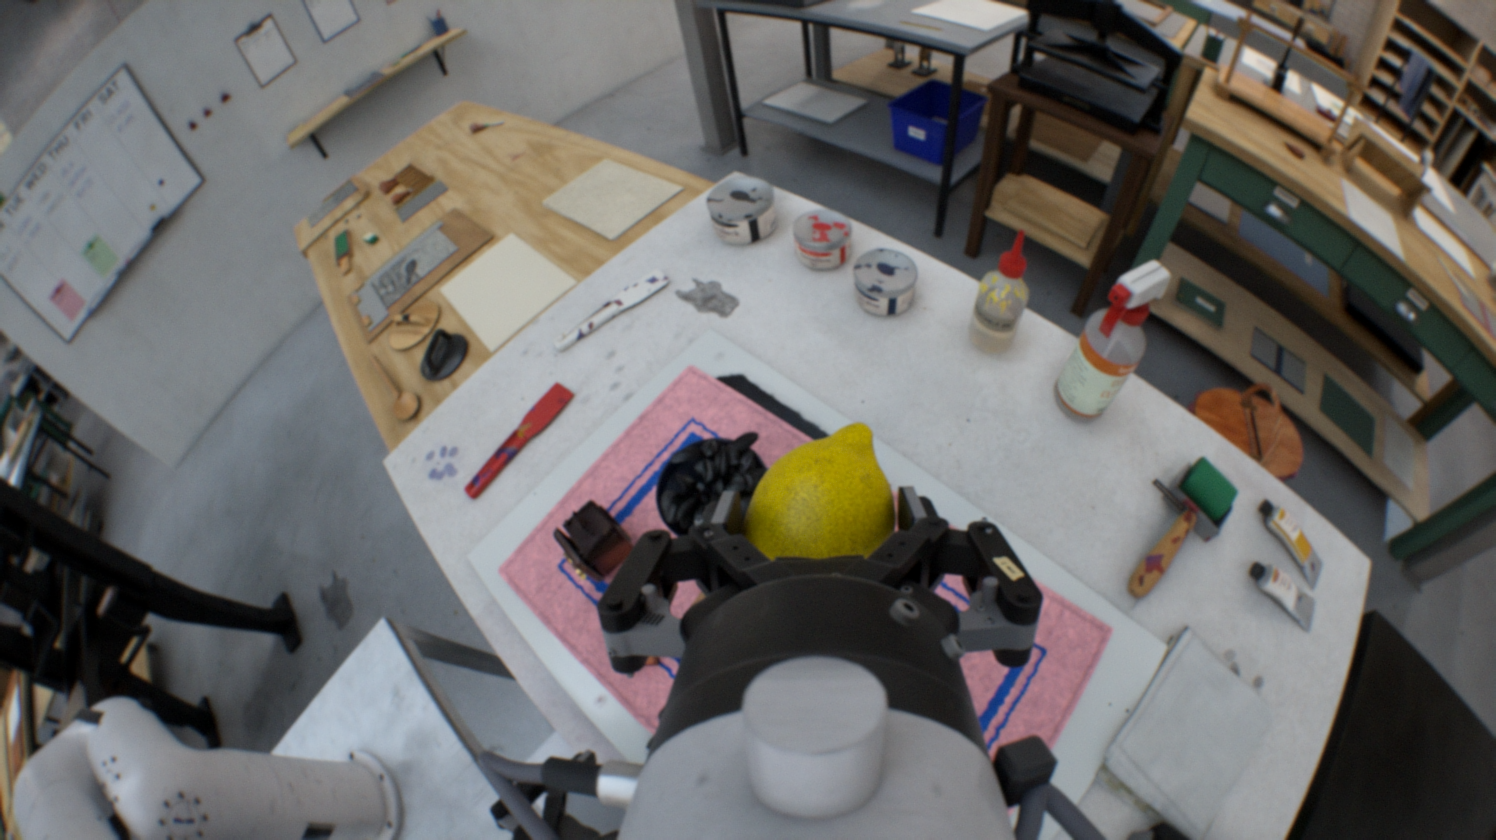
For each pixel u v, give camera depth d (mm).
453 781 416
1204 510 461
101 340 1347
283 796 272
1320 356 1346
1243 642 404
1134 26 999
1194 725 369
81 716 149
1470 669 688
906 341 658
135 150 1123
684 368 662
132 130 1057
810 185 2309
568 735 459
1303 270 1511
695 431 610
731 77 2118
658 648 155
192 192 1508
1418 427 1107
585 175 1053
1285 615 403
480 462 639
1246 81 1027
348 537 1634
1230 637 411
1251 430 1215
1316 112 1050
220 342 2029
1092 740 387
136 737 170
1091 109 1208
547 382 693
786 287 728
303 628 1450
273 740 1216
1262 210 964
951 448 575
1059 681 421
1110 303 1781
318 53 1680
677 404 632
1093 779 368
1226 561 453
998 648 145
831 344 668
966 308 676
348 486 1756
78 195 938
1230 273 1811
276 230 2039
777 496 233
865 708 61
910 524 207
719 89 2276
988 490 544
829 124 2151
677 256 791
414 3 1902
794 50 3285
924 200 2179
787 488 232
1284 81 1009
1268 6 2525
